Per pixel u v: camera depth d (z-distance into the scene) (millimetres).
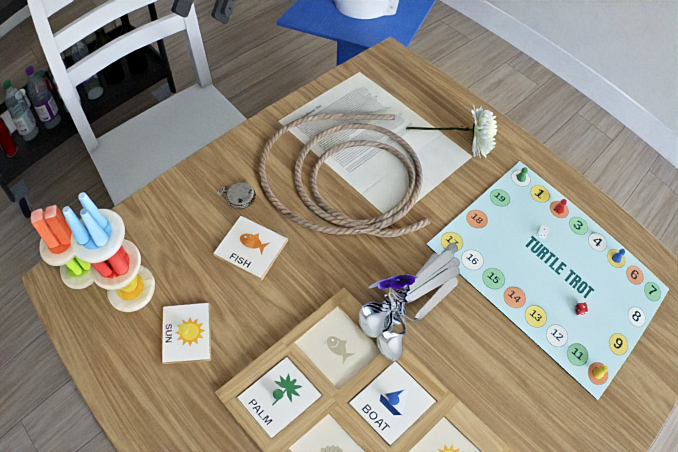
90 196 1755
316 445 644
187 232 817
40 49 2251
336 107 977
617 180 1887
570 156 1939
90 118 1661
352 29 1252
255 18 2339
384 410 666
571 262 808
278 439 641
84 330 716
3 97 2060
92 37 2279
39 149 1561
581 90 2149
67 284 746
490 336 740
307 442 646
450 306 765
